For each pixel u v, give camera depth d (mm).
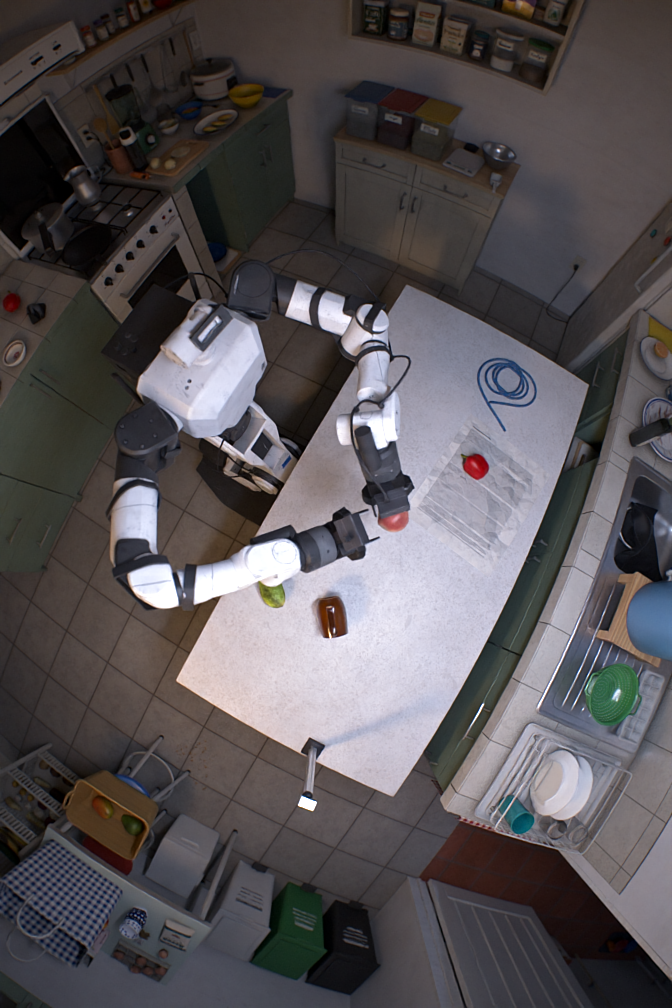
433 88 1241
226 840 1775
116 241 1364
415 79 1228
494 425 1308
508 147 1355
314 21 1059
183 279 1909
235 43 1267
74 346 1472
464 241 1783
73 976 808
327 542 812
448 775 1152
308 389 2142
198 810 1806
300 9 1006
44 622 1979
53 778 1749
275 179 2011
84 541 2045
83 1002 714
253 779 1835
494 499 1269
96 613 1983
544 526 1487
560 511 1402
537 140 1258
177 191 1402
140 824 1349
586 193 1373
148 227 1427
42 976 730
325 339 2188
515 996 877
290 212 2364
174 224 1554
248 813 1802
